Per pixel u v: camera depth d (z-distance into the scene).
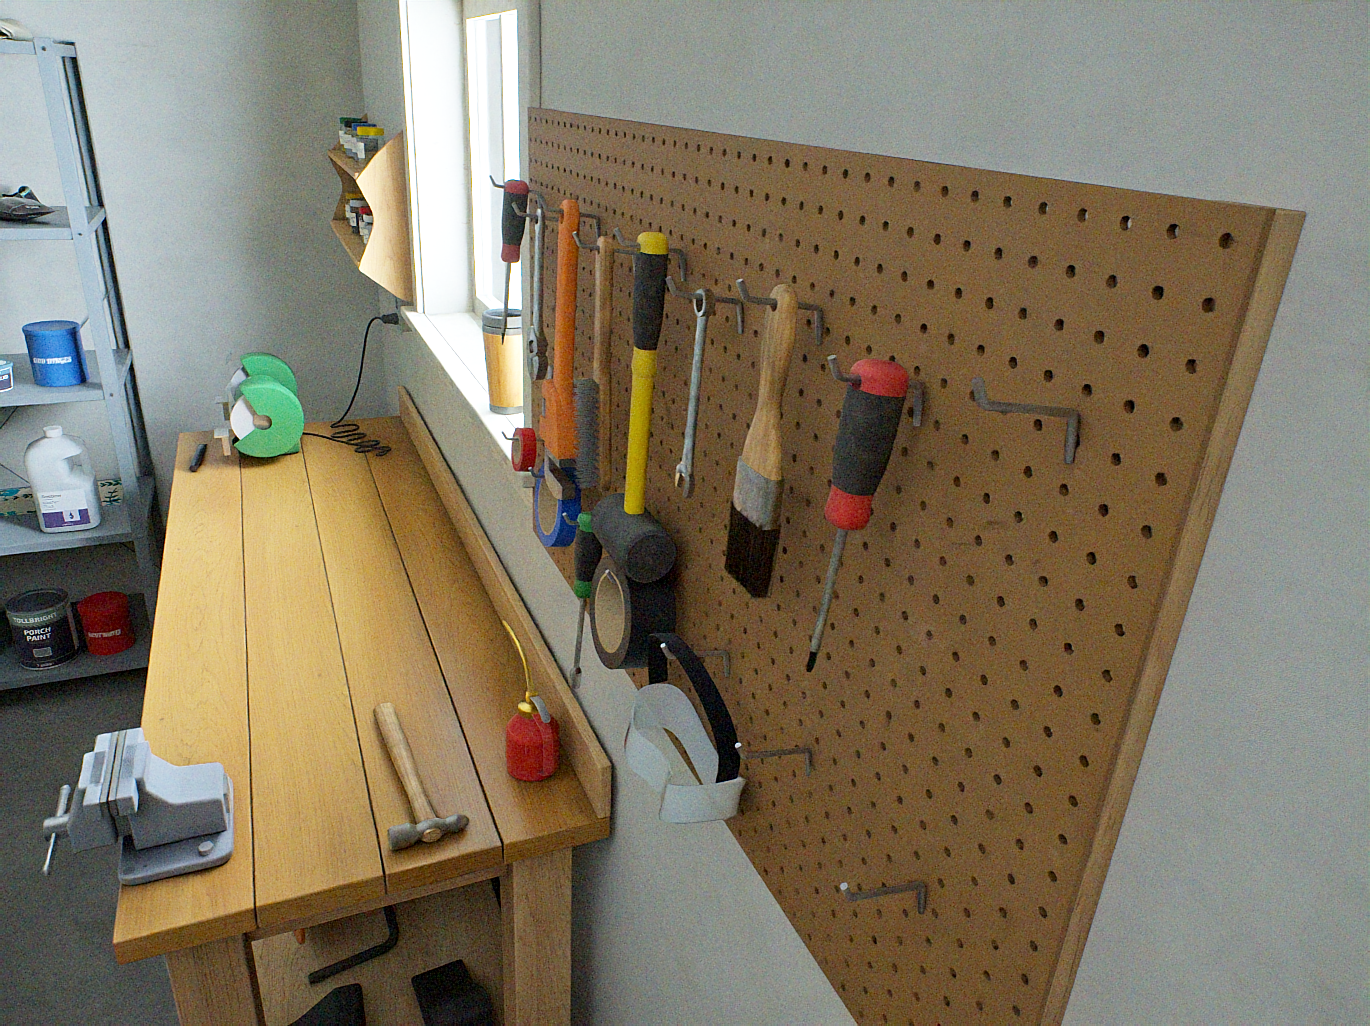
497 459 1.721
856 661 0.664
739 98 0.774
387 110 2.548
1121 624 0.452
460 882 1.359
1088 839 0.483
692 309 0.846
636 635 0.920
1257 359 0.392
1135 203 0.412
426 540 2.090
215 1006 1.243
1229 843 0.435
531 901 1.392
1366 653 0.369
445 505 2.240
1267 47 0.377
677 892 1.140
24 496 2.936
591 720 1.400
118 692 2.948
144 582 2.818
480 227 2.302
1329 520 0.376
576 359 1.178
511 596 1.699
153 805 1.192
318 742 1.444
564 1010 1.511
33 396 2.522
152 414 3.087
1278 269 0.376
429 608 1.824
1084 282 0.443
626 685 1.228
